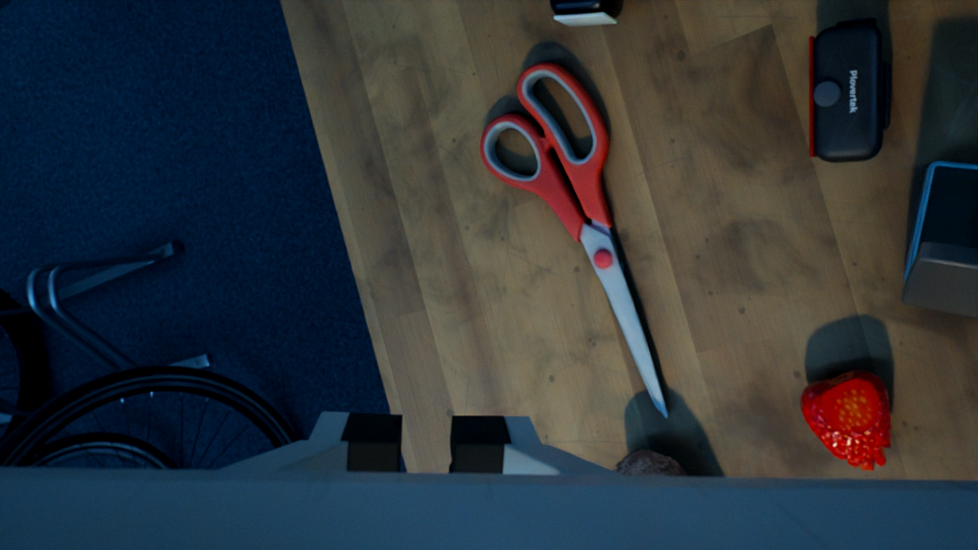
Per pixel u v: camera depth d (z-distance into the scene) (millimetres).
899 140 335
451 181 453
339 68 487
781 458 374
